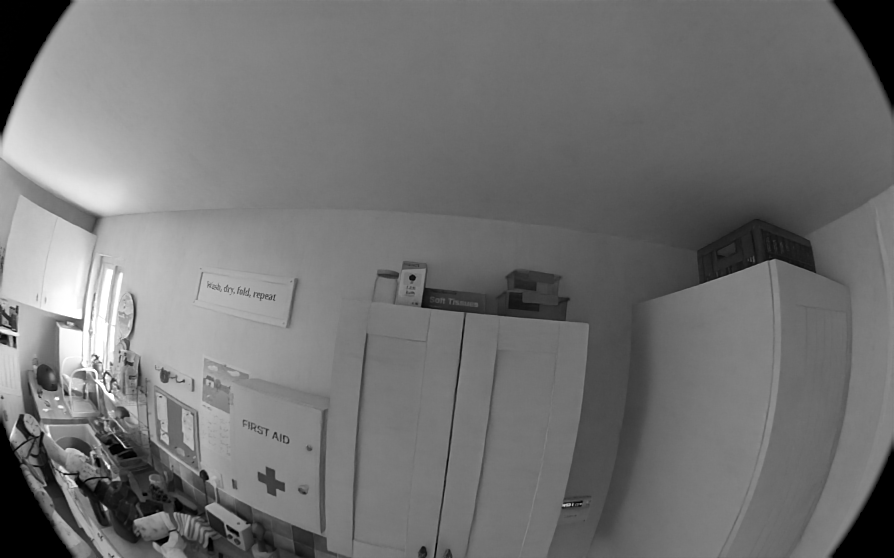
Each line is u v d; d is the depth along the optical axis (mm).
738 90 254
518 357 647
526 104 462
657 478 534
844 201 255
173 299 960
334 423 614
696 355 534
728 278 455
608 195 714
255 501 633
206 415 837
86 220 1046
